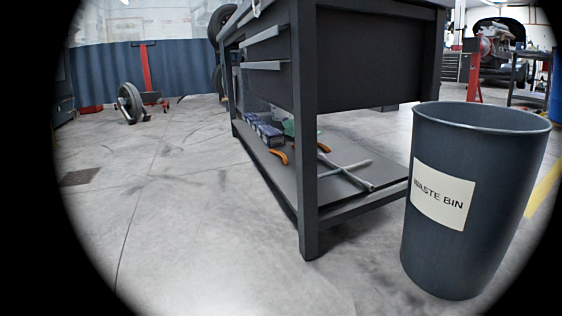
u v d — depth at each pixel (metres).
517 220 0.468
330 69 0.658
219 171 1.385
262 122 1.644
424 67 0.826
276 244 0.810
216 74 3.181
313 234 0.707
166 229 0.869
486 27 2.189
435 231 0.541
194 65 3.858
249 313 0.554
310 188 0.659
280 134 1.314
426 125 0.530
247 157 1.589
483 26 2.215
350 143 1.342
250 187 1.201
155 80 3.585
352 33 0.664
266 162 1.106
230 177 1.310
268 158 1.153
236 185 1.222
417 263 0.607
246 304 0.580
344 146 1.296
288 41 0.596
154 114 3.084
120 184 1.202
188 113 3.086
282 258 0.747
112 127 2.439
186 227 0.888
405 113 2.831
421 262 0.592
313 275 0.679
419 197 0.578
